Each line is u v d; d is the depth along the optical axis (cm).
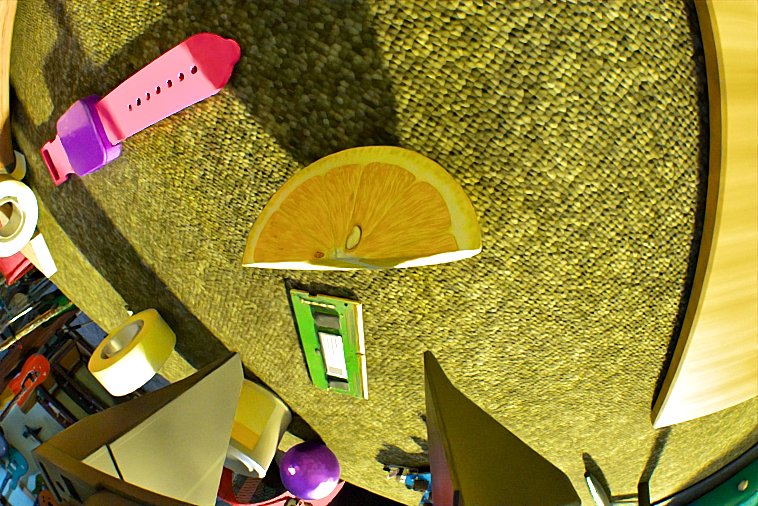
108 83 10.6
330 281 12.8
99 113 11.1
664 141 7.0
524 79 7.4
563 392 12.9
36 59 10.9
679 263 8.5
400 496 25.3
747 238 6.4
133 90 10.1
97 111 11.0
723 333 8.1
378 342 14.0
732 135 5.4
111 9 8.8
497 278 10.7
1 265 49.9
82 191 14.8
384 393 16.1
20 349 155.1
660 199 7.8
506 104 7.9
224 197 12.0
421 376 14.5
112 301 20.4
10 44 9.6
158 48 9.4
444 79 8.0
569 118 7.6
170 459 7.9
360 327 13.5
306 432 21.7
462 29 7.2
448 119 8.5
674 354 10.0
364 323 13.6
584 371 11.9
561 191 8.7
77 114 10.7
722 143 5.7
